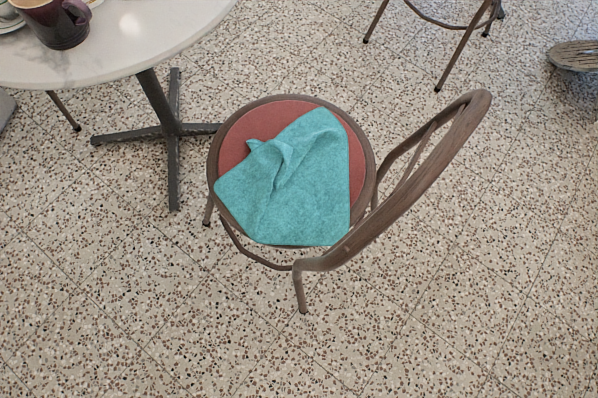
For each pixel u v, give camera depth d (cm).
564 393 109.5
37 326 109.9
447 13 169.6
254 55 153.9
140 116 140.0
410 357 112.0
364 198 81.8
